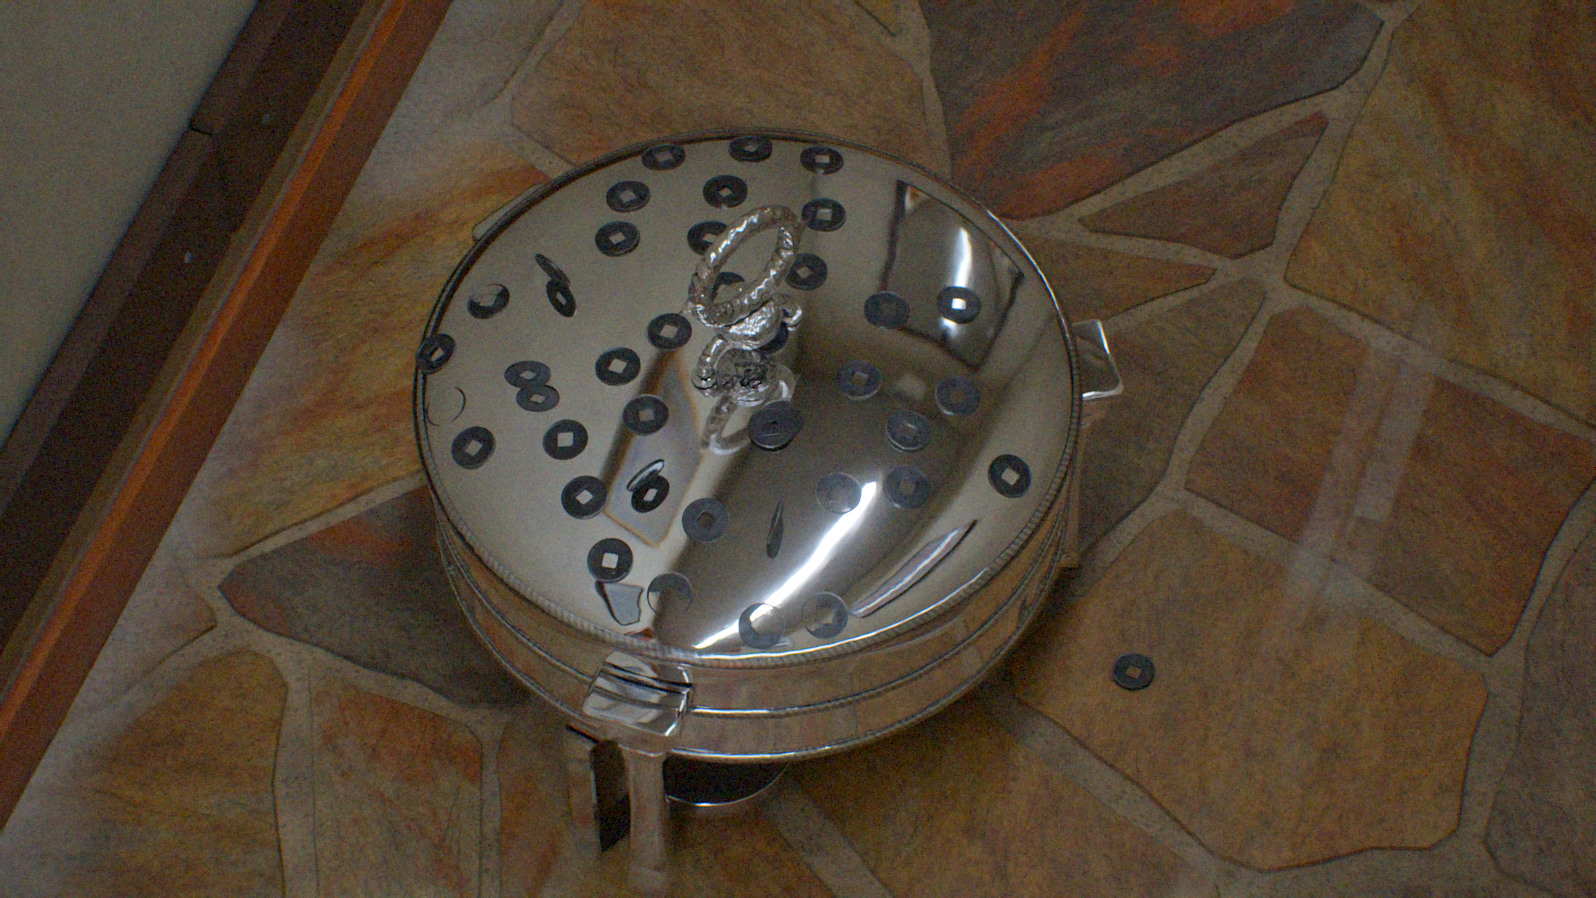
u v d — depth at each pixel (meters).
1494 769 2.915
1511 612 2.982
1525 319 3.120
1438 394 3.084
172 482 3.012
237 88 2.899
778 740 2.740
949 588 2.683
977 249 2.812
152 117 2.826
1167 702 2.943
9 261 2.673
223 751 2.929
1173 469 3.053
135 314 2.830
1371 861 2.877
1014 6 3.288
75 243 2.763
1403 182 3.190
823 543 2.678
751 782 2.905
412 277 3.150
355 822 2.897
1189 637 2.972
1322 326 3.118
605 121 3.230
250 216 3.047
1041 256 3.156
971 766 2.917
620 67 3.258
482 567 2.715
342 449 3.066
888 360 2.744
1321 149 3.211
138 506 2.963
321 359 3.110
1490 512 3.028
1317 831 2.887
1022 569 2.749
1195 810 2.896
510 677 2.959
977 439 2.723
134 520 2.963
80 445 2.804
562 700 2.769
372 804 2.905
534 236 2.820
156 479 2.981
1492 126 3.218
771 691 2.695
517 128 3.228
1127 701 2.944
